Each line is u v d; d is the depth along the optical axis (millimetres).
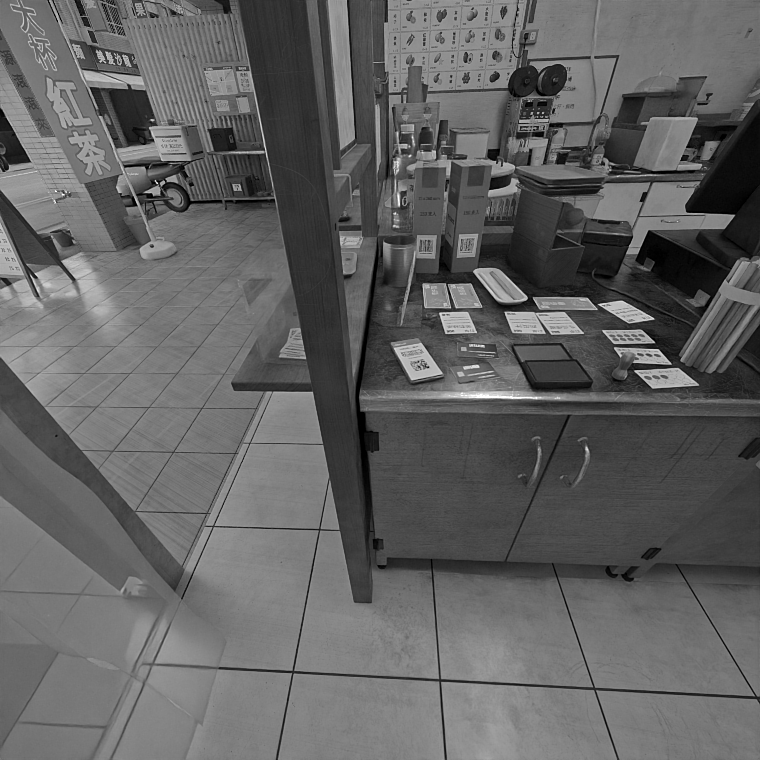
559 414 669
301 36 298
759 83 2439
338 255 447
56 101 2757
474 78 2644
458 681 951
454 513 904
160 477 1513
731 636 1010
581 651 995
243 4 288
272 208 5585
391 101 2754
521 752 843
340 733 878
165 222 5074
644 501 831
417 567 1187
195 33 4715
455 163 989
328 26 546
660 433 687
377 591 1132
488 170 939
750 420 655
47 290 3199
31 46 2567
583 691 926
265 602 1117
